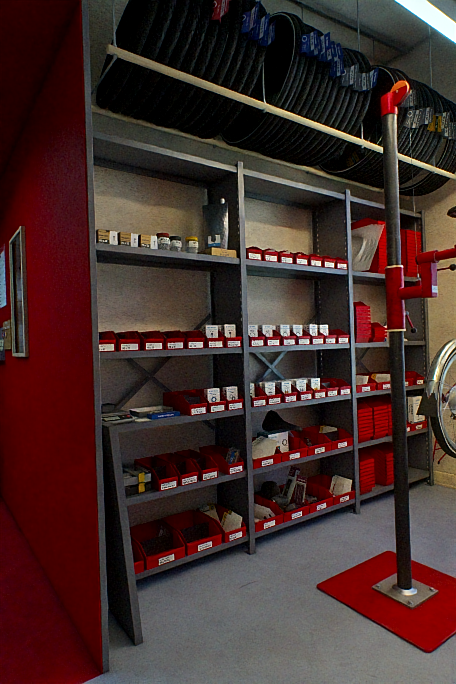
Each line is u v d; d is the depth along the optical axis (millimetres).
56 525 2084
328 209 3133
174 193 2622
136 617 1733
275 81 2757
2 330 3086
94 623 1637
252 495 2468
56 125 1897
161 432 2543
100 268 2355
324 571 2248
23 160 2505
